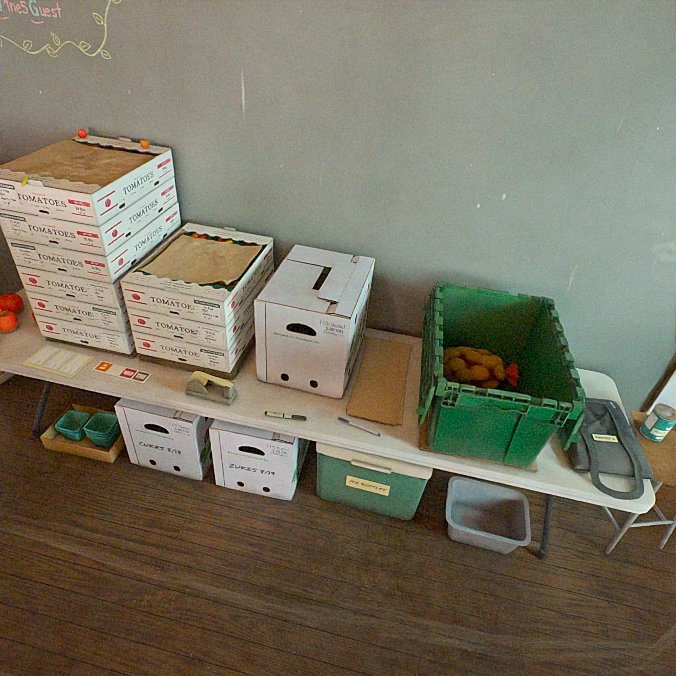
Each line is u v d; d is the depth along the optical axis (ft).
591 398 5.577
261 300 4.846
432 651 4.919
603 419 5.262
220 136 5.472
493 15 4.292
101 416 6.587
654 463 5.197
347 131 5.145
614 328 5.843
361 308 5.354
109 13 4.955
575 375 4.337
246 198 5.859
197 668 4.638
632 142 4.645
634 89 4.394
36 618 4.864
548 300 5.326
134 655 4.680
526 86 4.558
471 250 5.642
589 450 4.905
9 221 4.793
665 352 5.889
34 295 5.346
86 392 7.337
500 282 5.804
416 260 5.867
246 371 5.645
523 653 4.973
